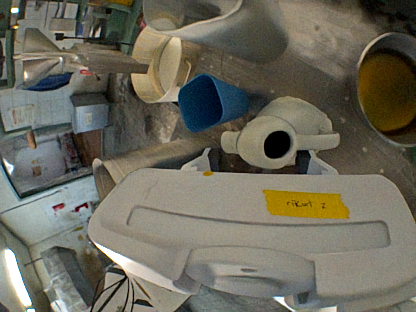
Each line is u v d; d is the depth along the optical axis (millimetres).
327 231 61
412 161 118
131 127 2157
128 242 60
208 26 650
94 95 2235
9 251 1411
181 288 67
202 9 502
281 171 247
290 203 77
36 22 946
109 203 90
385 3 83
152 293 156
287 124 116
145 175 118
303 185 85
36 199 2308
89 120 2127
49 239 3016
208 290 2163
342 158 185
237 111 209
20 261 1707
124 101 2135
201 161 140
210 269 55
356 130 165
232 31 231
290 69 199
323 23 149
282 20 181
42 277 2192
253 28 210
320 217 65
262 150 113
